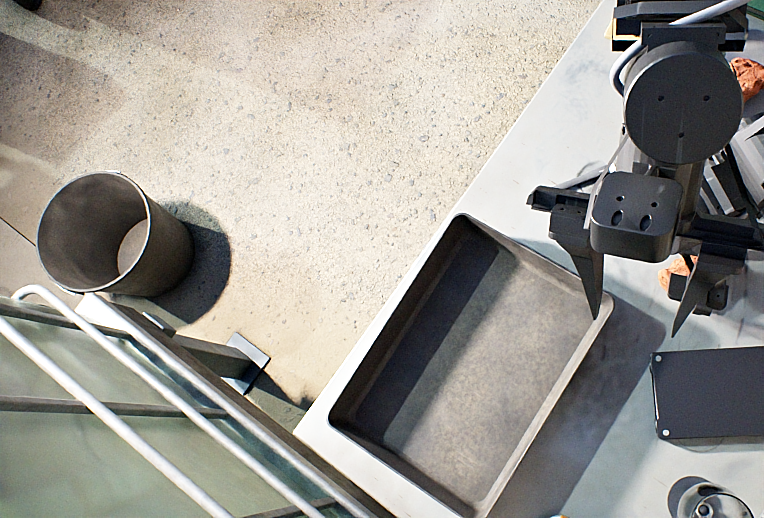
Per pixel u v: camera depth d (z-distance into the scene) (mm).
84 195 1888
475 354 927
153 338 1379
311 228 1988
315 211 1997
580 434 889
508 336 925
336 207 1989
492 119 1967
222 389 1381
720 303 784
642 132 420
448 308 946
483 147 1954
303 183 2021
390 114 2020
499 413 907
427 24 2060
